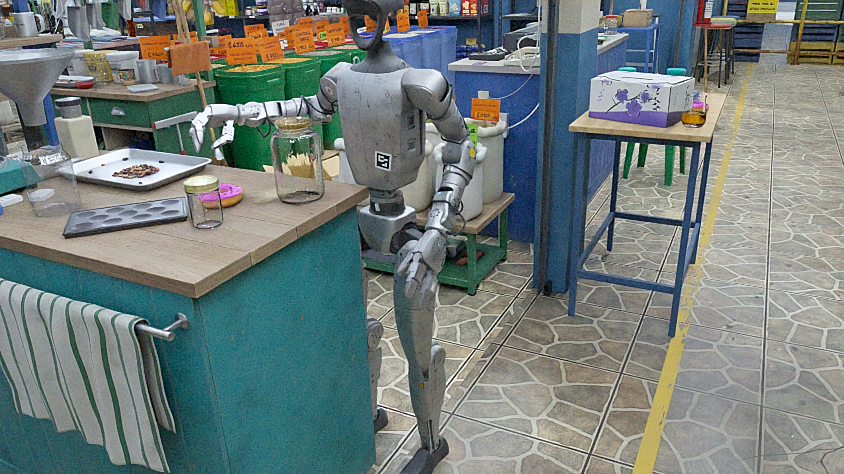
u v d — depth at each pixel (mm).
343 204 1502
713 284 2863
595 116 2415
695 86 7317
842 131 5272
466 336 2527
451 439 1979
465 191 2679
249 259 1237
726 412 2053
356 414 1750
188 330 1182
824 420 2001
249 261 1238
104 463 1526
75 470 1613
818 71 8042
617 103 2338
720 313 2628
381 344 2492
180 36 3569
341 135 4745
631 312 2658
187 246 1271
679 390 2167
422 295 1434
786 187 4033
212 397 1231
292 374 1455
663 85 2216
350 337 1660
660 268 3029
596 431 1991
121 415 1282
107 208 1459
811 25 8421
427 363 1712
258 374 1346
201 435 1289
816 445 1900
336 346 1606
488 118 2883
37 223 1418
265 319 1340
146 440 1271
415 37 5526
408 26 5934
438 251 1456
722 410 2063
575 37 2413
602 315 2643
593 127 2294
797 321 2550
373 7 1419
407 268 1478
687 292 2802
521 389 2201
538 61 2966
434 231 1461
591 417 2053
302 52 4608
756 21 8611
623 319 2609
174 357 1234
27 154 1988
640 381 2221
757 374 2235
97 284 1265
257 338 1325
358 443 1784
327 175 3828
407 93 1477
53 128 2049
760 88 7099
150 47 4344
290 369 1445
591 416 2058
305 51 4631
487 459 1893
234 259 1207
